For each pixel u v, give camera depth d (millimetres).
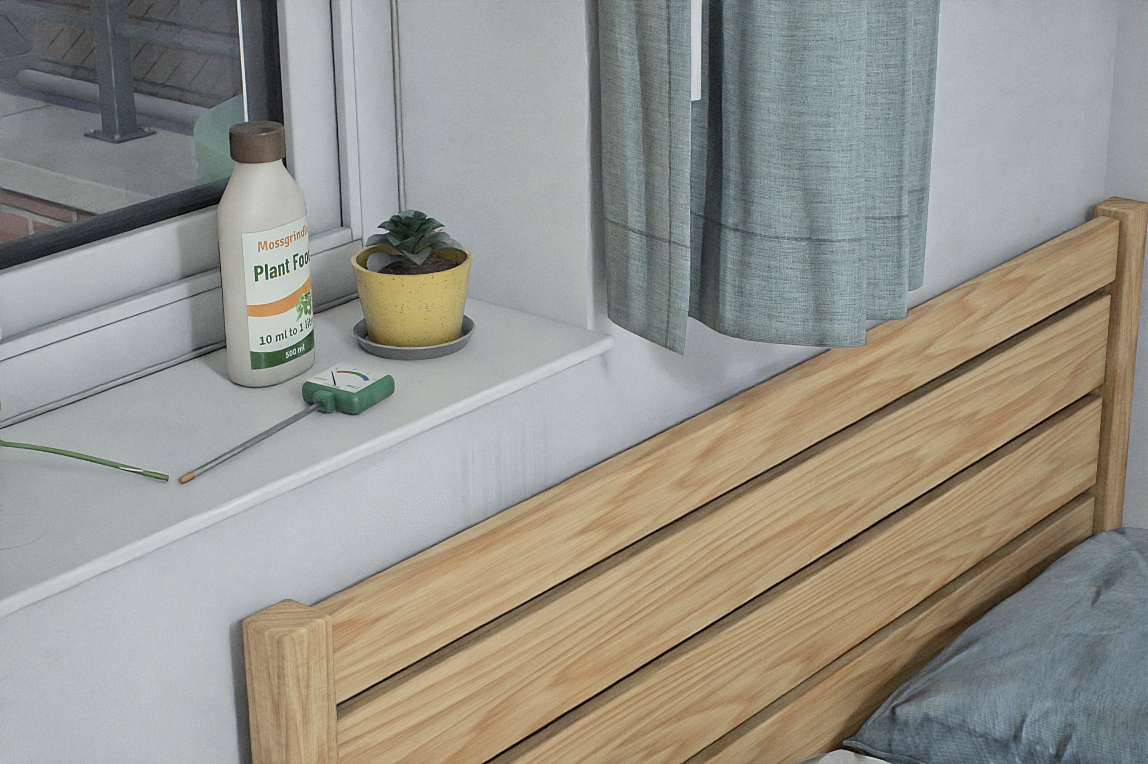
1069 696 1999
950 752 2016
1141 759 1924
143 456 1541
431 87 1811
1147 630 2069
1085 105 2372
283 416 1607
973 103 2182
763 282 1675
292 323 1660
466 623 1652
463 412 1632
